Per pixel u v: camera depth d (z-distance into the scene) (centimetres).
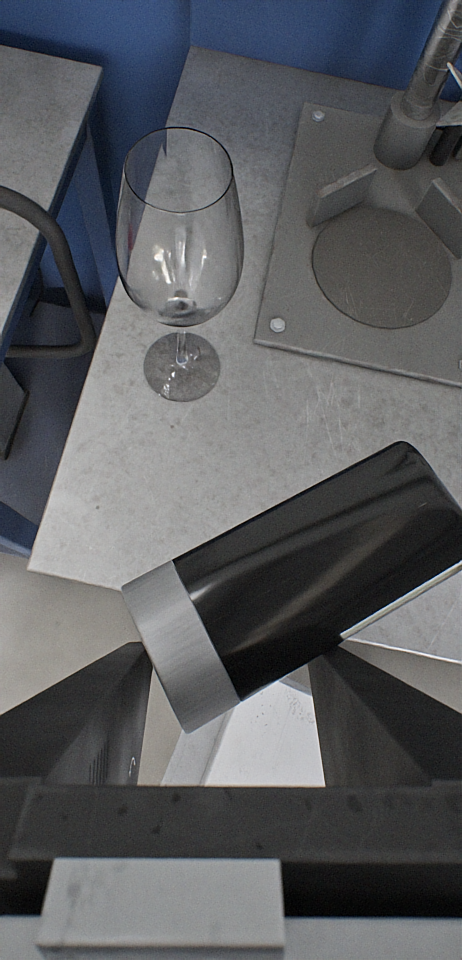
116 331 50.5
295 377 50.2
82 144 68.8
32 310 117.2
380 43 58.3
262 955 5.0
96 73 65.7
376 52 59.2
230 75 61.6
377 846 5.5
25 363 114.8
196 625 13.6
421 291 52.9
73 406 112.5
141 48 67.4
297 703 45.2
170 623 13.6
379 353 50.7
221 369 50.0
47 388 113.3
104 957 5.1
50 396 112.8
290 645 13.6
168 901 5.2
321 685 14.0
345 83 62.4
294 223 54.7
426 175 57.9
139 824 5.7
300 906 6.0
